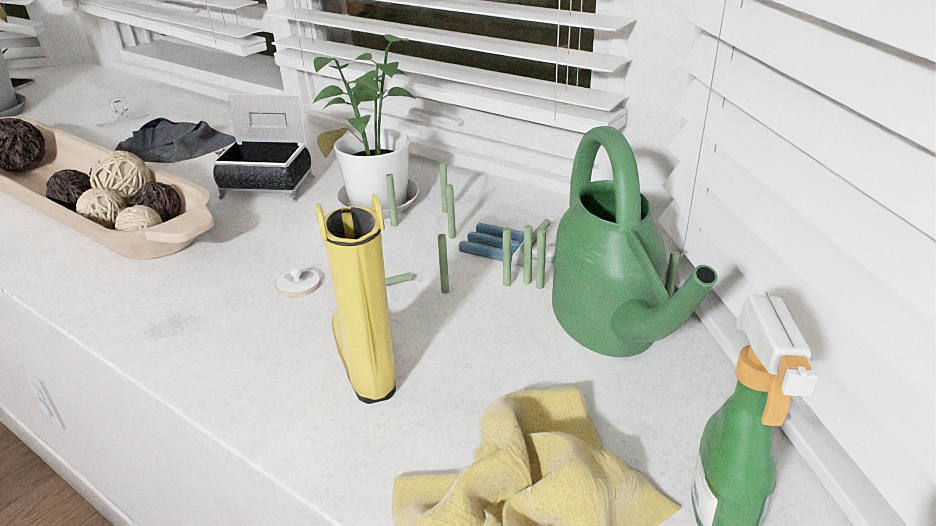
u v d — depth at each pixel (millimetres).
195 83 1659
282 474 652
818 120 595
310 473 652
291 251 1005
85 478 1309
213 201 1154
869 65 532
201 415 724
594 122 959
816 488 617
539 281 891
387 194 1062
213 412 727
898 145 517
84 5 1675
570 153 1124
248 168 1120
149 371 787
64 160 1268
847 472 595
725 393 723
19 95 1618
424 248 998
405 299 890
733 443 522
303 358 796
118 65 1848
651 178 1021
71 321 876
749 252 725
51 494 1388
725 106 760
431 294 897
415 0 1070
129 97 1645
